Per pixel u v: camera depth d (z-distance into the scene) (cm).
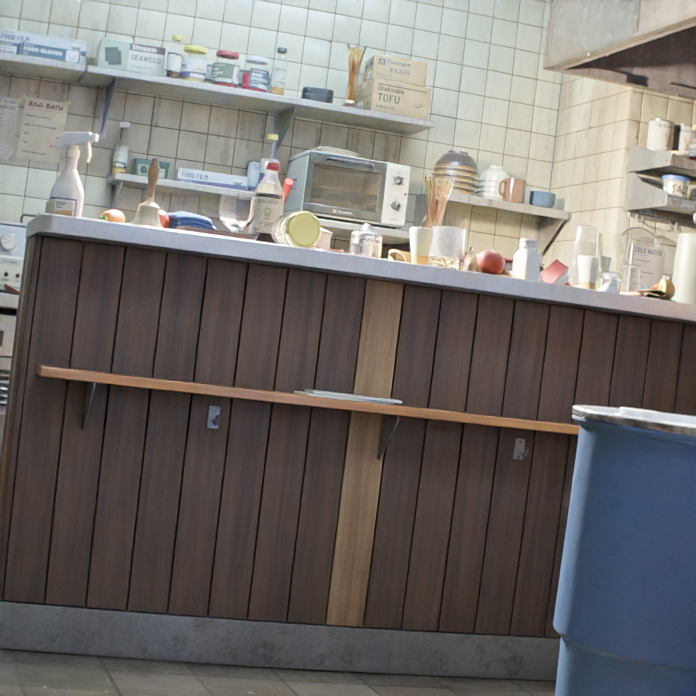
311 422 337.3
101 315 322.4
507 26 536.0
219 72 483.8
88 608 324.2
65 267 319.6
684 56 492.1
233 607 333.5
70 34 489.6
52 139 488.9
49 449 320.0
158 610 328.3
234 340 331.3
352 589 341.7
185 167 503.1
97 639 324.3
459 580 349.3
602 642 194.8
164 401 327.1
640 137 489.3
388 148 524.3
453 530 348.4
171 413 327.6
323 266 322.8
